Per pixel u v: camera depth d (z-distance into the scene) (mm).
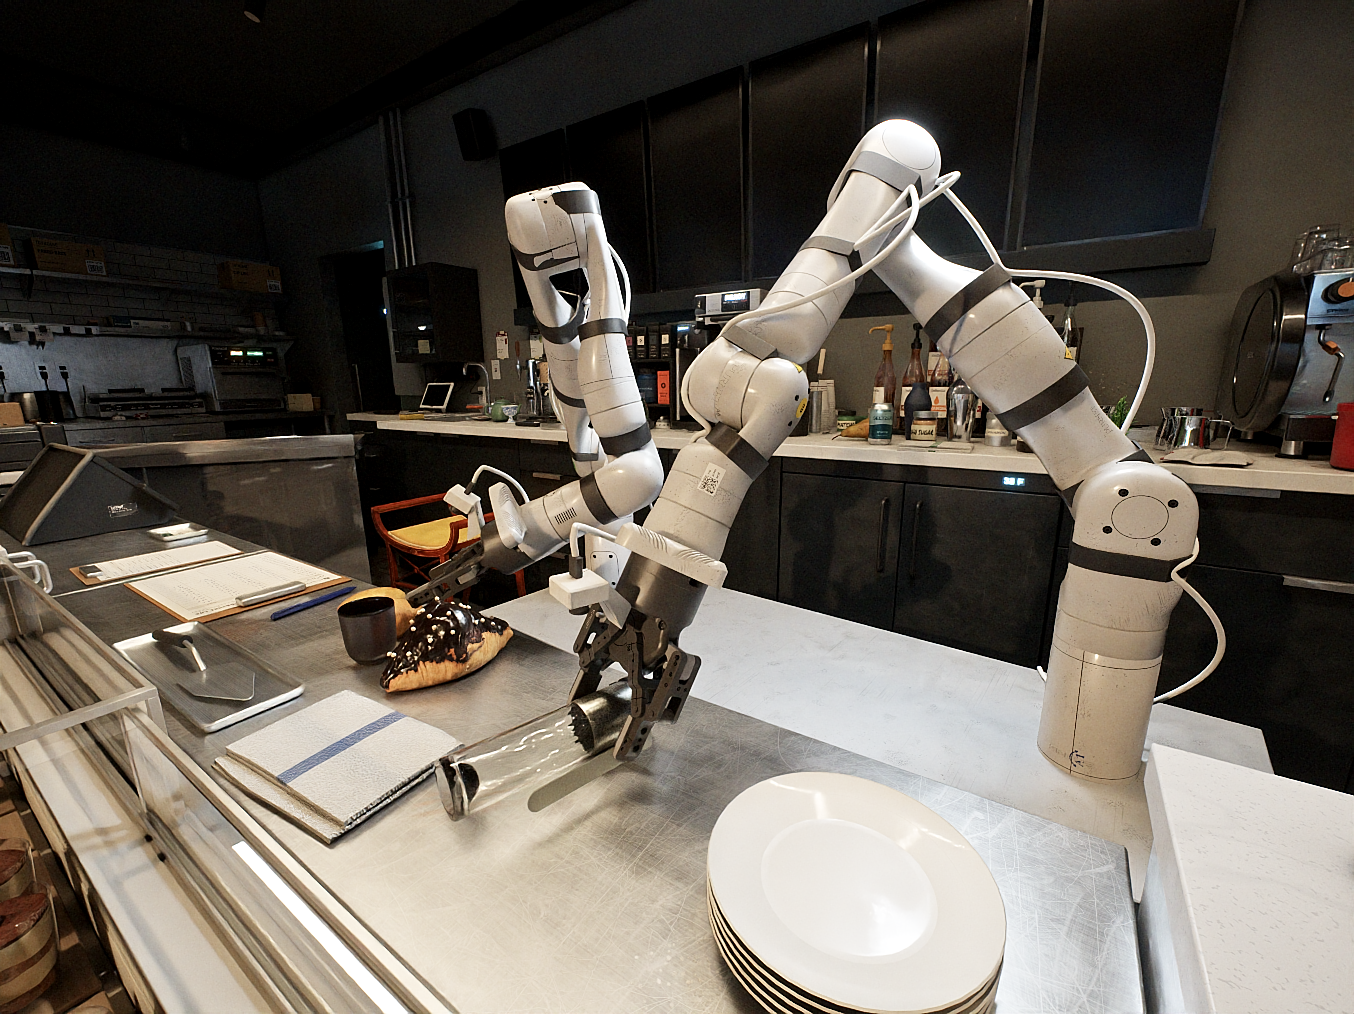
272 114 3642
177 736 552
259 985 373
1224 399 1647
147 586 954
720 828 373
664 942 344
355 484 2691
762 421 471
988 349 575
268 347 4427
